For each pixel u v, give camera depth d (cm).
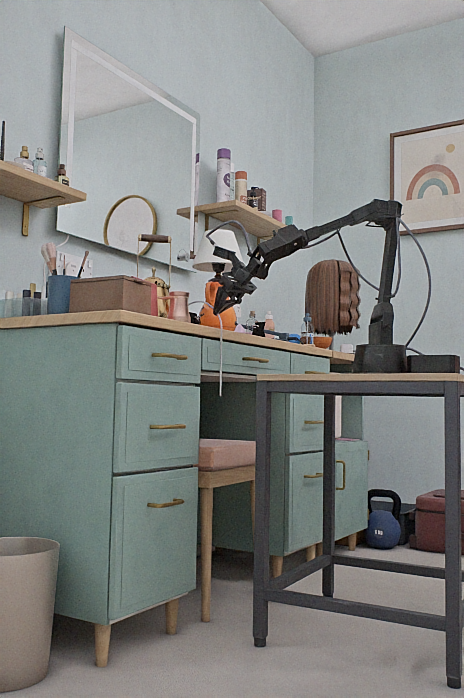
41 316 159.3
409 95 328.2
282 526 213.4
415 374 146.9
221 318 193.2
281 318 317.5
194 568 168.7
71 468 152.3
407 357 168.6
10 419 163.8
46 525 154.9
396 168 327.2
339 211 342.6
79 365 153.5
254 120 300.2
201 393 233.1
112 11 221.4
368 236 333.5
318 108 353.2
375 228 332.0
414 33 329.3
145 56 235.5
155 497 156.0
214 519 226.5
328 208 345.8
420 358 165.9
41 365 159.7
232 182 265.6
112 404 147.6
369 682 140.8
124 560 146.3
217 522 225.8
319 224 347.8
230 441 207.1
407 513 283.6
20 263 186.4
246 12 296.5
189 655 153.9
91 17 212.9
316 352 232.4
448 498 141.7
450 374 143.4
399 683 140.6
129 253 225.6
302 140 341.8
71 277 163.4
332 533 199.7
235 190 270.4
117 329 149.2
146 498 153.2
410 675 144.9
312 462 228.1
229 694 133.7
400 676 144.3
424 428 312.2
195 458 170.2
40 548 150.9
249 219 270.9
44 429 157.6
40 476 157.1
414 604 197.2
